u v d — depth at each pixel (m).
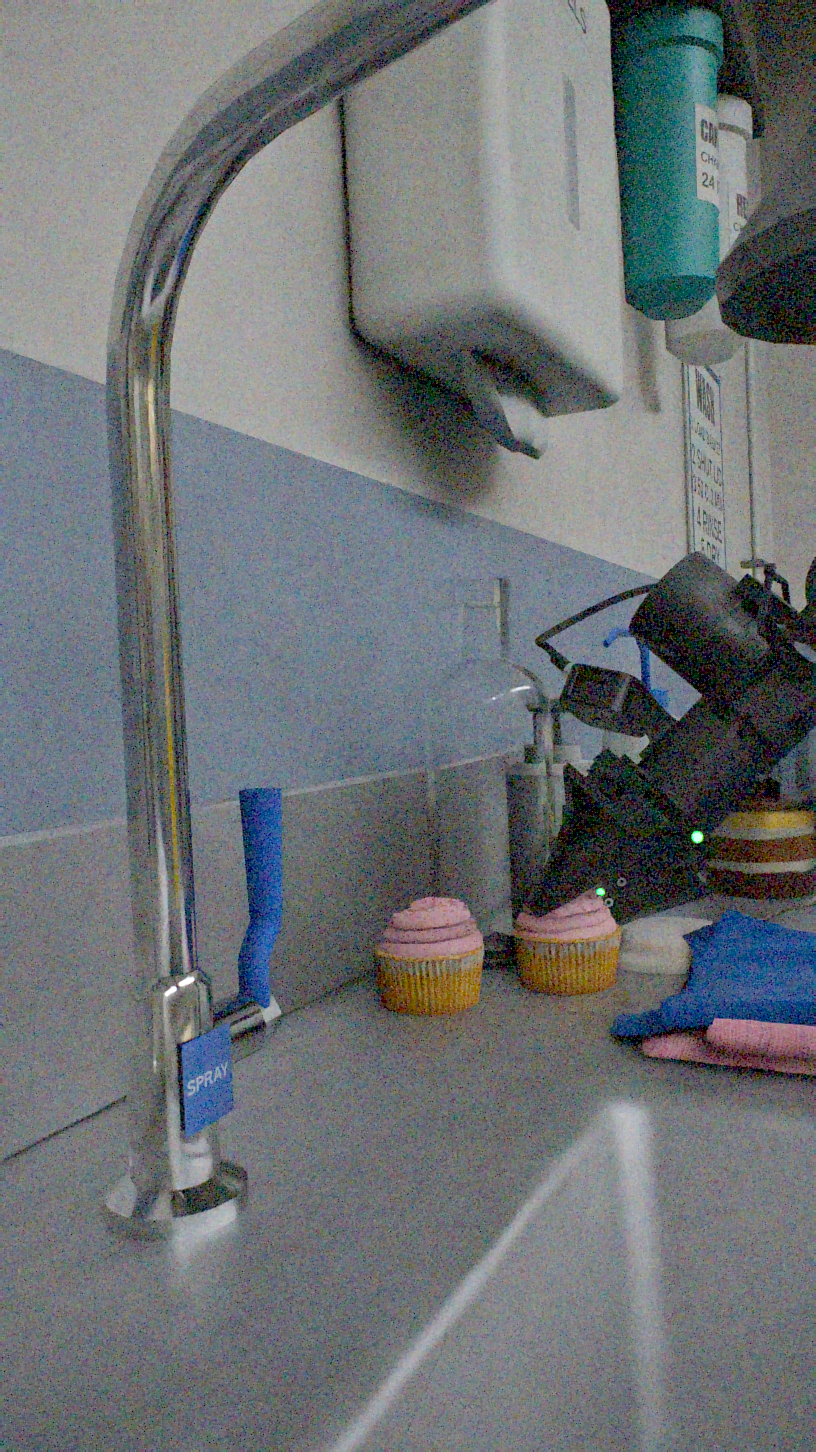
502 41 0.654
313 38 0.278
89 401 0.487
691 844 0.608
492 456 0.929
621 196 1.207
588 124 0.810
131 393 0.347
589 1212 0.400
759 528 2.054
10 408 0.446
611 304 0.855
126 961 0.468
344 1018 0.572
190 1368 0.274
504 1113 0.432
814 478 2.441
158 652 0.350
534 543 1.019
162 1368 0.275
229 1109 0.366
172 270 0.341
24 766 0.447
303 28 0.280
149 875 0.351
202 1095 0.353
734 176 1.338
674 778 0.594
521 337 0.707
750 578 0.594
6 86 0.449
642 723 0.633
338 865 0.633
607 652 1.231
